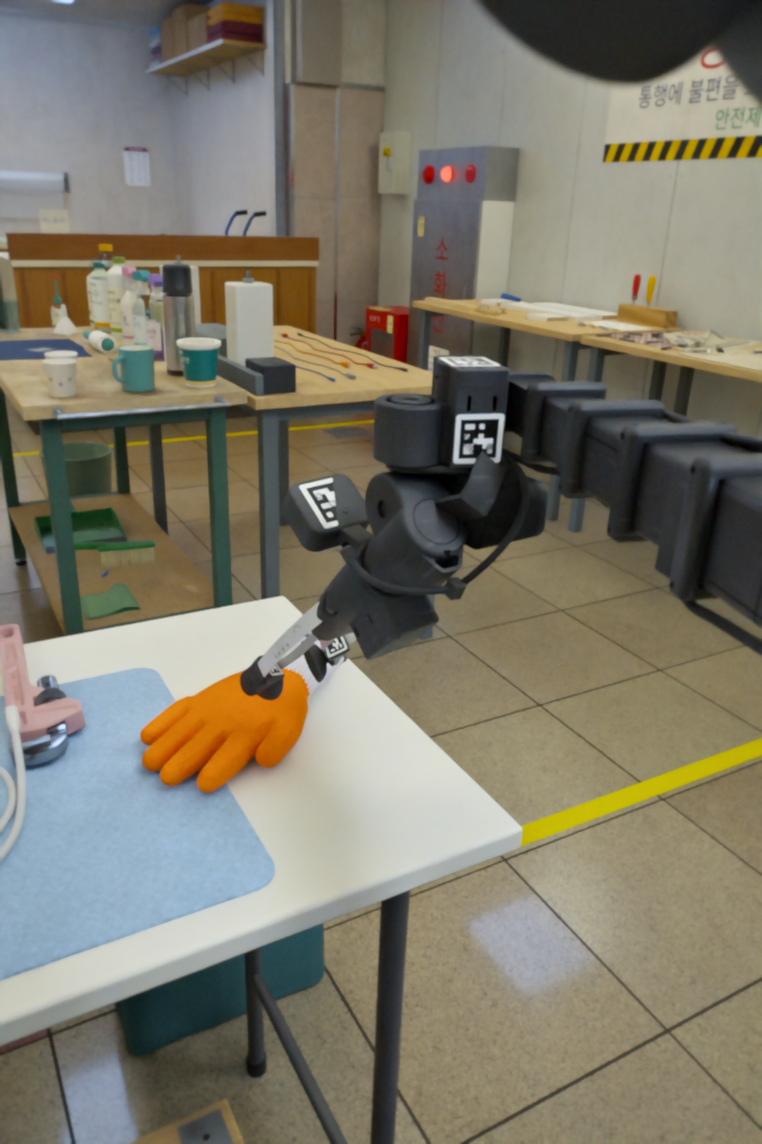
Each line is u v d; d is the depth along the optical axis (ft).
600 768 6.710
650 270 12.246
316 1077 4.264
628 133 12.194
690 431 1.273
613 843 5.916
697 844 5.934
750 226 10.744
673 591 1.159
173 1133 3.917
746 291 10.941
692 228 11.506
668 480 1.205
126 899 2.009
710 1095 4.244
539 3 0.392
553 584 9.990
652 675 8.091
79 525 9.200
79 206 23.855
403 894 2.427
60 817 2.266
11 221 23.204
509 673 8.038
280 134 17.138
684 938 5.159
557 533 11.576
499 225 14.559
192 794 2.371
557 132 13.422
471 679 7.913
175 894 2.029
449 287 15.387
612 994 4.773
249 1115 4.076
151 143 24.150
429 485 1.763
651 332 11.286
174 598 7.621
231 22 17.667
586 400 1.462
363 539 1.952
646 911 5.349
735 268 11.028
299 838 2.233
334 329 18.880
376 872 2.128
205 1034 4.464
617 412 1.451
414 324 16.608
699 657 8.450
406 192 17.345
